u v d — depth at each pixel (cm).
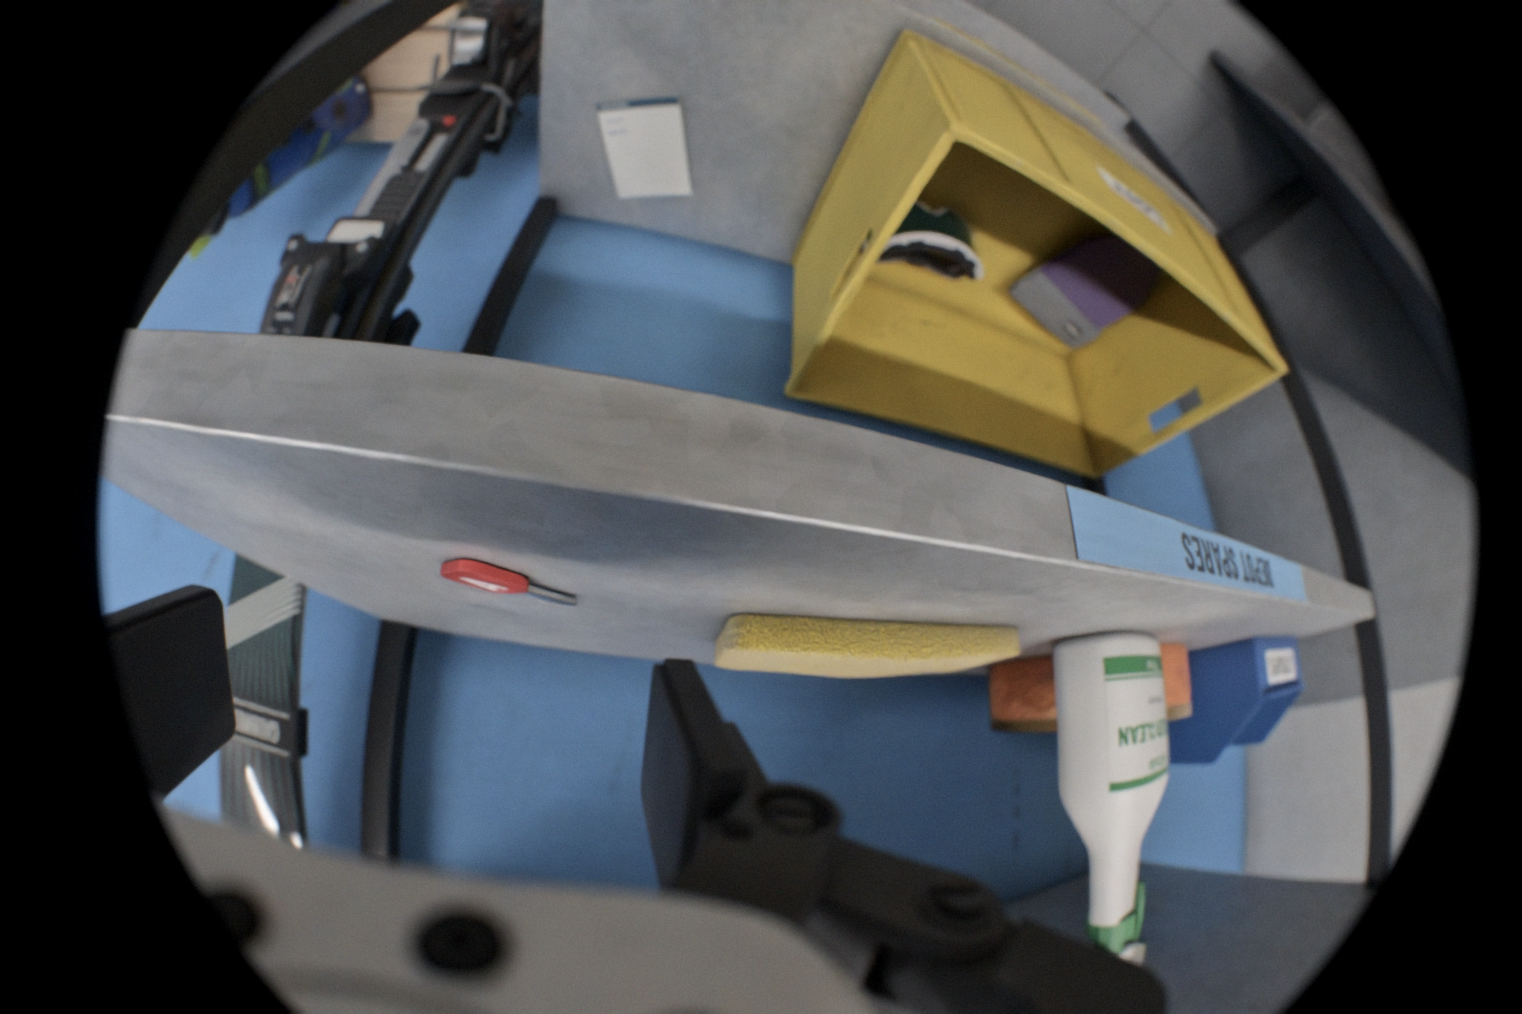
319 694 35.6
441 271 53.9
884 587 16.1
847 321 68.3
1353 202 40.1
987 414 71.7
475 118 37.3
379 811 31.5
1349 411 67.0
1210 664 40.0
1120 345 72.7
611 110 46.3
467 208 58.3
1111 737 23.7
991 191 55.9
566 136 49.3
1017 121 35.4
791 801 5.5
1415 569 51.2
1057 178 30.7
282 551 15.9
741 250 69.5
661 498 9.8
